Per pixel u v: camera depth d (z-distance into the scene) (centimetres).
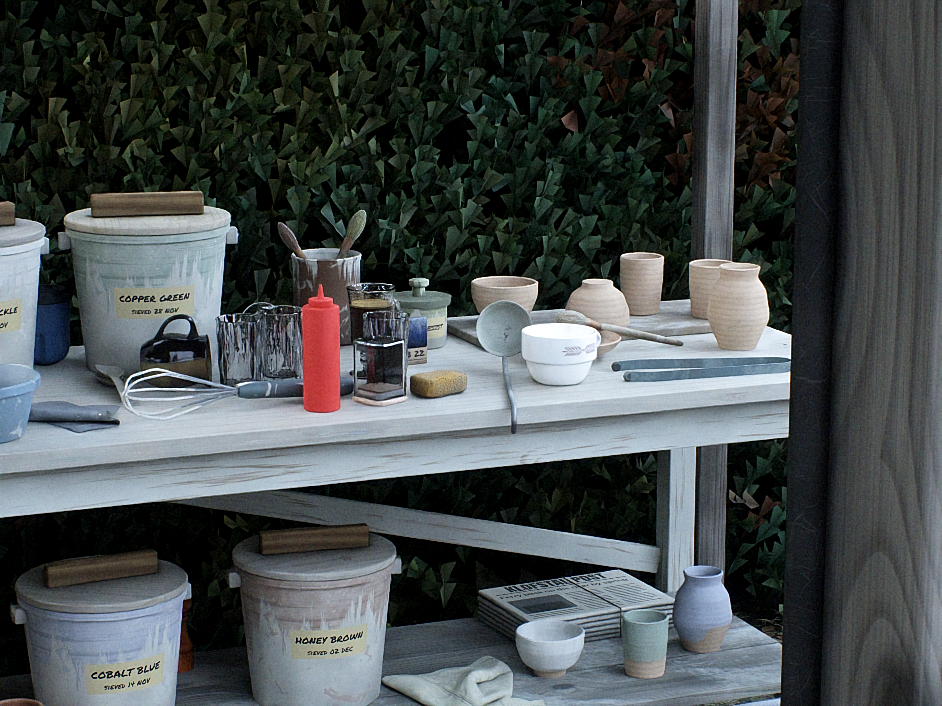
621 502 468.3
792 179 472.6
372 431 348.3
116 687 360.6
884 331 51.2
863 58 51.1
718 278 413.4
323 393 352.1
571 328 377.4
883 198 50.8
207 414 351.7
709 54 433.4
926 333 49.7
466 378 365.5
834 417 53.5
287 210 428.9
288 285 432.0
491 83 440.2
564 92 447.7
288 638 375.8
